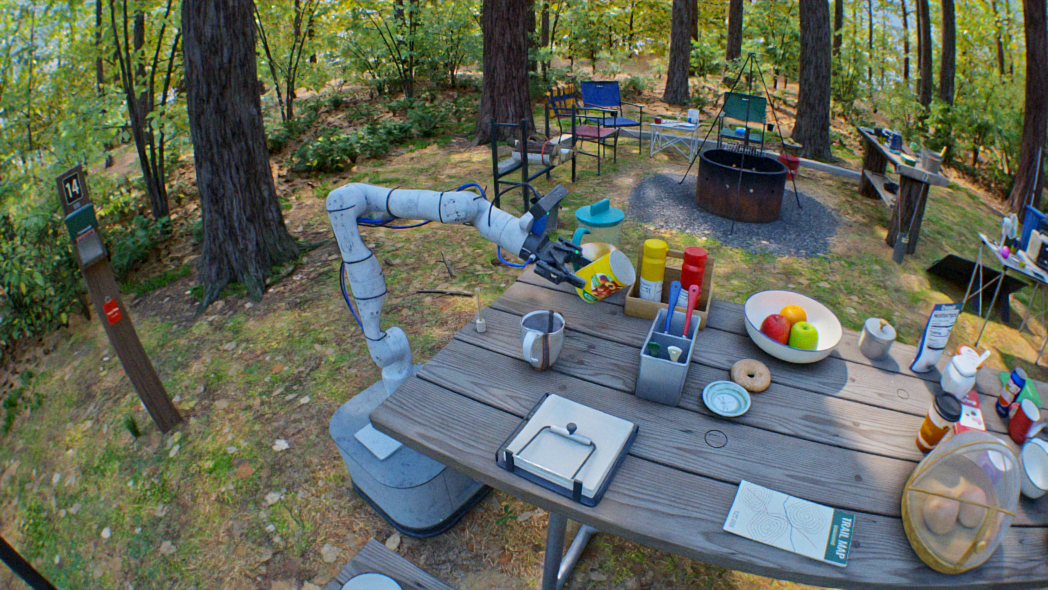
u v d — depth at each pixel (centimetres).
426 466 123.9
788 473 64.6
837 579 45.2
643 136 629.0
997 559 31.4
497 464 71.9
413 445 78.4
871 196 425.8
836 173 507.2
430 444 76.2
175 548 110.6
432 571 121.1
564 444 72.5
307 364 211.2
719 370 89.7
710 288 109.2
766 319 93.5
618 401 84.2
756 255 299.9
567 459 69.7
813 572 47.4
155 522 117.9
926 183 271.6
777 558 51.2
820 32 484.9
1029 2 207.2
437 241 333.5
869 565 44.8
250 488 143.0
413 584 79.1
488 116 605.2
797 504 58.3
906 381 78.3
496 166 366.0
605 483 64.9
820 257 295.9
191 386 191.8
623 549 126.2
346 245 108.3
